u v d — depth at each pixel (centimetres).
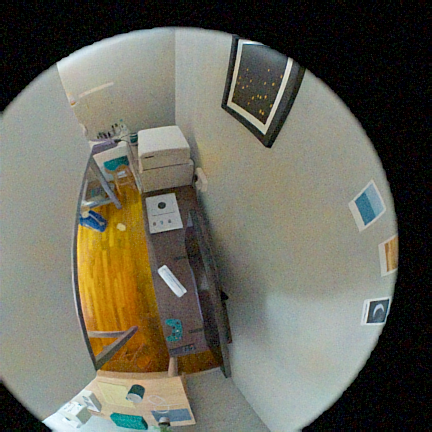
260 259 43.9
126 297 129.5
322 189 14.7
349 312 8.6
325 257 17.2
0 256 14.3
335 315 12.5
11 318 13.0
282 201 28.0
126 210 156.5
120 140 91.7
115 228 150.1
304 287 23.9
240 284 63.0
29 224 27.7
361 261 7.4
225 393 63.0
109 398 39.8
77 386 22.6
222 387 72.3
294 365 20.9
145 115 93.9
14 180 17.5
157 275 85.0
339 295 12.5
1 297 11.8
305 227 22.2
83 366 33.1
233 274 70.1
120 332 99.9
